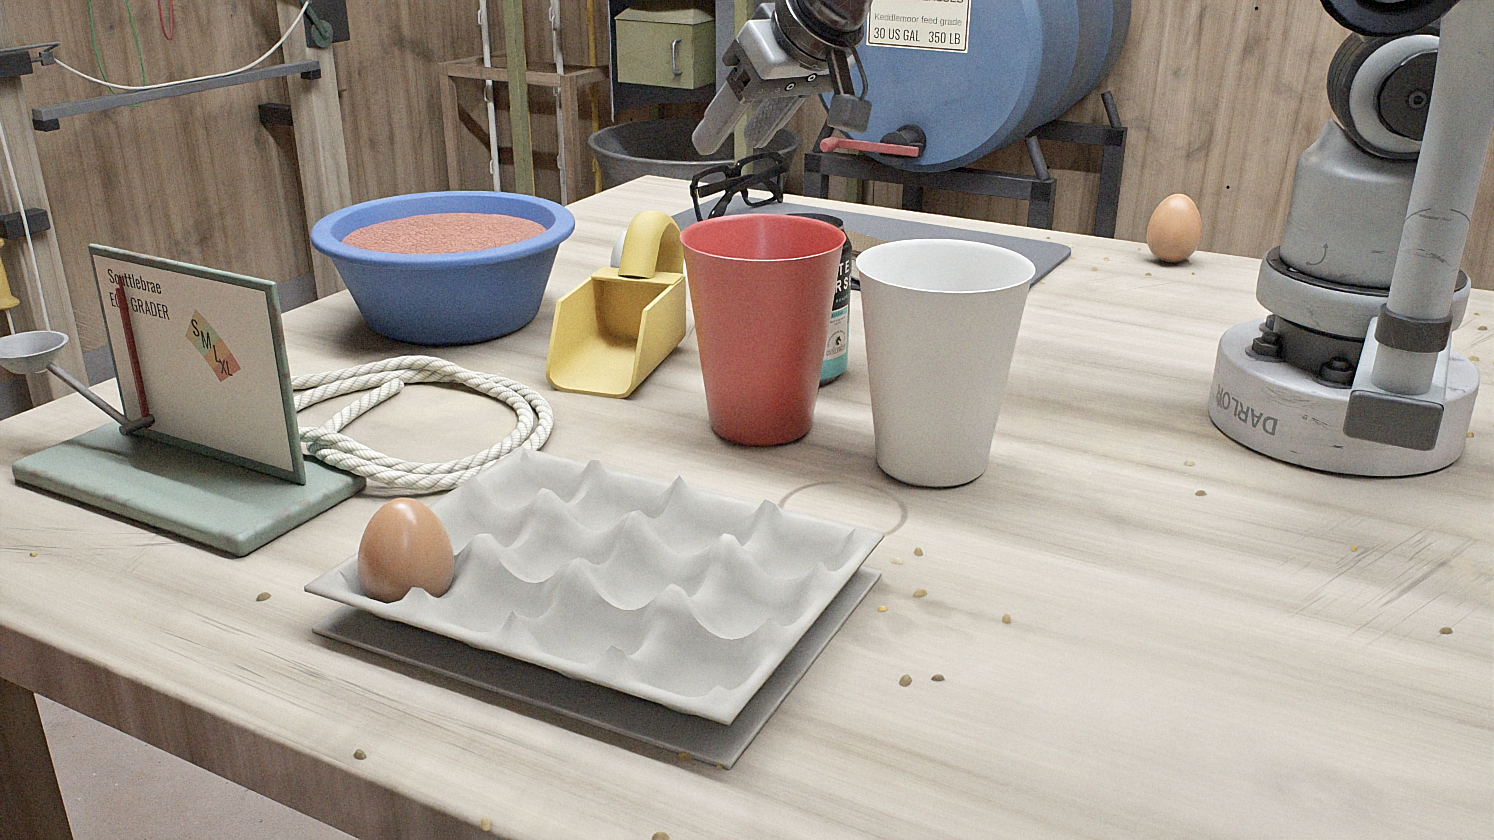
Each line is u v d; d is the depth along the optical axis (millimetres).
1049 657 566
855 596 605
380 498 700
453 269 859
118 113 2751
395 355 894
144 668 556
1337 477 728
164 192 2889
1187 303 1002
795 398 747
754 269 698
